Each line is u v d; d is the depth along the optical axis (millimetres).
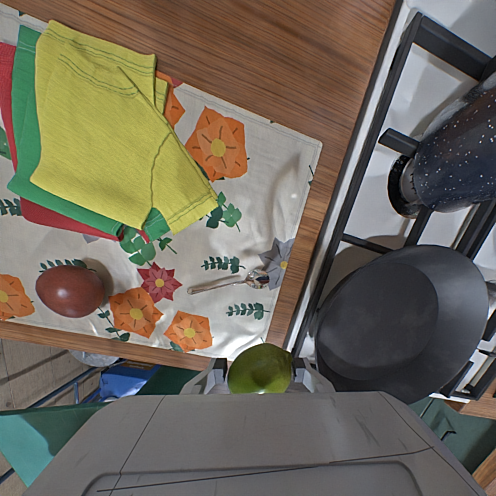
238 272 254
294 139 212
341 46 191
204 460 72
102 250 229
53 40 161
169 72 185
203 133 202
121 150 185
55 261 228
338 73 198
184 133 201
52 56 161
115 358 799
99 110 173
